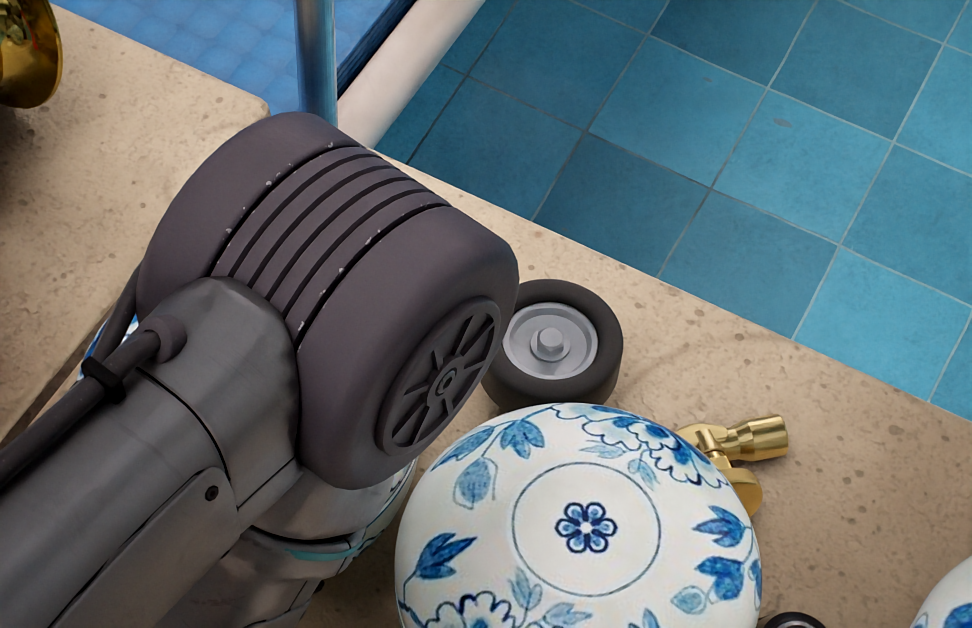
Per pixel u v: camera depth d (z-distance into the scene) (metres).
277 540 0.528
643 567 0.609
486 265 0.480
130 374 0.457
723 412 0.763
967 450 0.758
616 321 0.734
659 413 0.762
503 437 0.647
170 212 0.482
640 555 0.612
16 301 0.779
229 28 1.006
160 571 0.451
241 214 0.476
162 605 0.464
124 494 0.440
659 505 0.623
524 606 0.603
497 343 0.523
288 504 0.513
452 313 0.477
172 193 0.817
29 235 0.800
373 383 0.462
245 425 0.457
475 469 0.637
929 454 0.756
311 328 0.464
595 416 0.656
